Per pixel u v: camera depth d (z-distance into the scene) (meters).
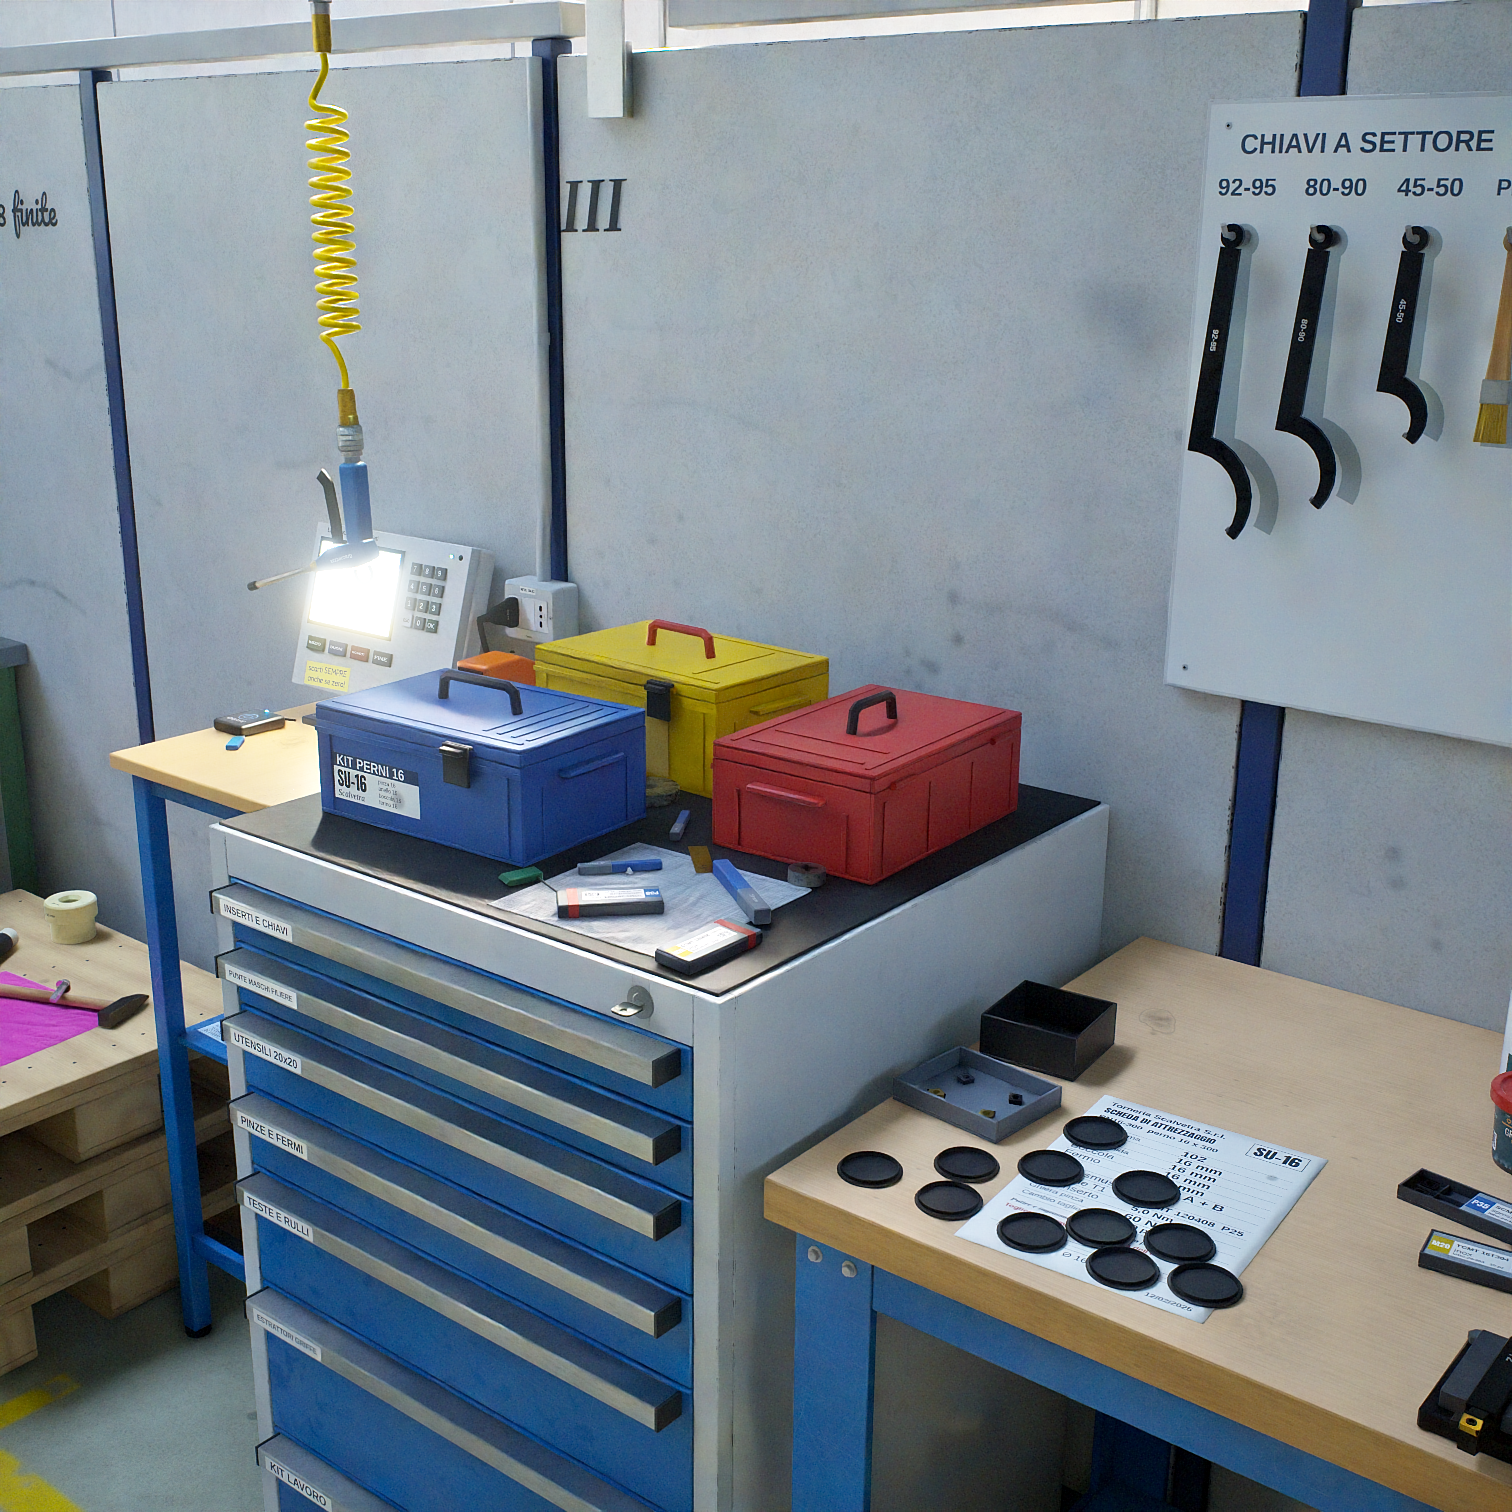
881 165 2.067
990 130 1.972
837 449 2.193
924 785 1.847
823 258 2.145
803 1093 1.669
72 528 3.296
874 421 2.151
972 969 1.879
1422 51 1.679
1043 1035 1.729
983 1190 1.533
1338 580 1.820
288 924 1.854
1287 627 1.865
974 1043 1.803
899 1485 1.970
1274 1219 1.491
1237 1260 1.432
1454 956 1.852
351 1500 2.049
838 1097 1.719
